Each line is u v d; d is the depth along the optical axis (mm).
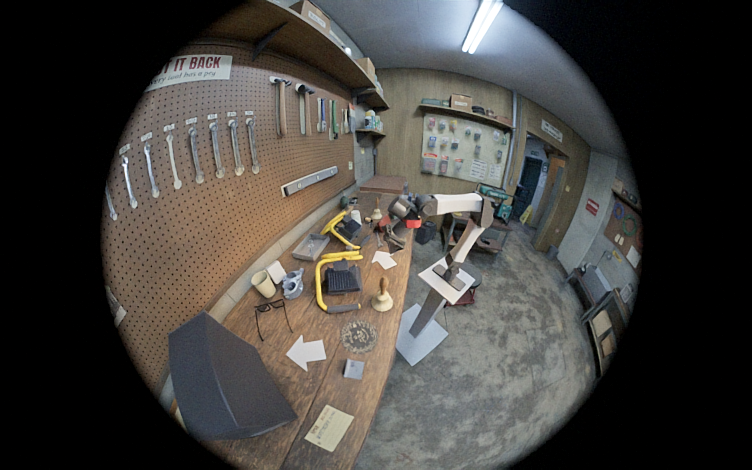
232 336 247
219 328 210
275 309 494
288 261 735
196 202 273
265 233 636
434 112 1564
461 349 986
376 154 2155
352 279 546
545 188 2233
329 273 548
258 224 585
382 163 2250
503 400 414
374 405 243
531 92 572
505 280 1586
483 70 731
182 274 229
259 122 417
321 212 1146
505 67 452
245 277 543
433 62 945
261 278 546
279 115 485
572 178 971
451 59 764
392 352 391
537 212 2683
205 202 310
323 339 421
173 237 197
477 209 460
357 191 1698
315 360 354
